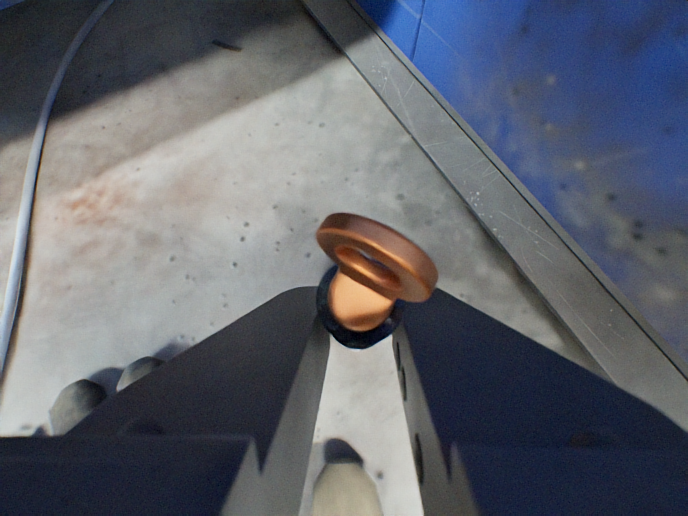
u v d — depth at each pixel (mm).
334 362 130
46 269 152
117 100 188
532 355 58
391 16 165
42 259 155
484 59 126
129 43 205
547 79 107
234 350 66
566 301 121
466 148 148
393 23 167
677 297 103
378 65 170
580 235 125
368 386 126
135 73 195
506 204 137
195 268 148
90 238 157
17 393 134
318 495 103
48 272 152
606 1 83
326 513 100
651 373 111
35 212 164
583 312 120
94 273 151
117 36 208
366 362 129
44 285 149
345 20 183
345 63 187
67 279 150
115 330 140
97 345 139
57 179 171
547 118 114
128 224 158
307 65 189
